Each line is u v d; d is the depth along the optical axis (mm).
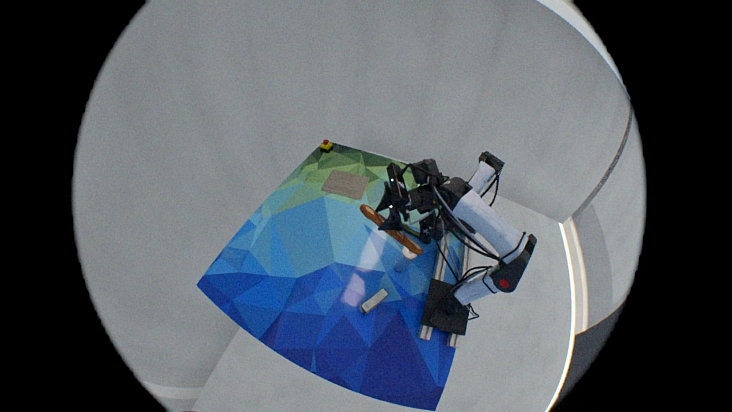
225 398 733
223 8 411
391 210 475
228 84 645
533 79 1281
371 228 923
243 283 689
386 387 464
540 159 1777
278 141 1112
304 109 1227
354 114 2049
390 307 674
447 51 1566
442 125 2181
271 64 808
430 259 819
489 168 583
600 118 919
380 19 1582
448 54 1584
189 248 700
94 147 168
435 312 610
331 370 503
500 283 344
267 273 734
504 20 1037
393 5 1416
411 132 2439
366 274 765
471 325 1309
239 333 1180
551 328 1100
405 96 2134
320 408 856
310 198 1034
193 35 379
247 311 613
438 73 1777
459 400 850
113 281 269
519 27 997
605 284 753
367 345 573
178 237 631
